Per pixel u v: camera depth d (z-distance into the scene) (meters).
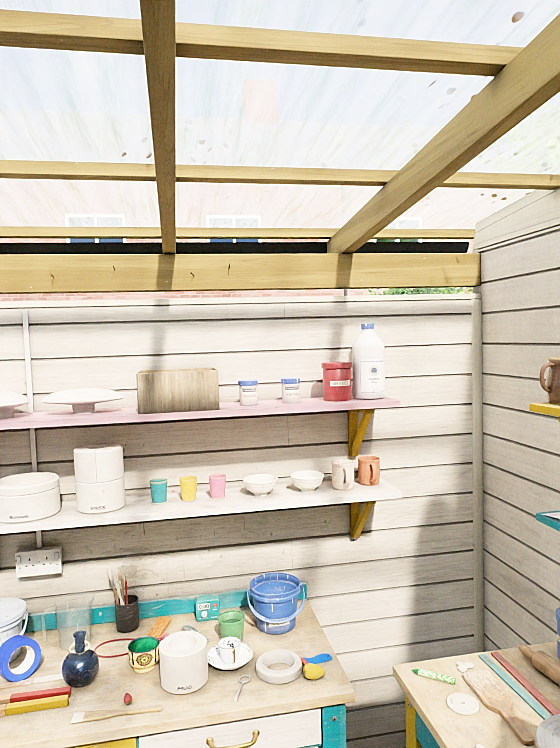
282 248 2.285
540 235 1.863
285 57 1.002
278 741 1.572
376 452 2.181
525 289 1.947
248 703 1.538
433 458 2.228
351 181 1.632
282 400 1.974
